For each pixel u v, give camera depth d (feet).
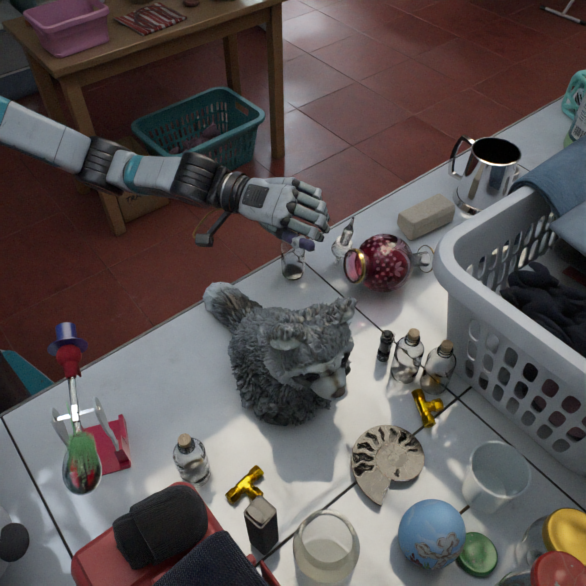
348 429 2.465
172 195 3.052
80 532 2.185
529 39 11.498
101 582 1.673
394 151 8.993
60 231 7.813
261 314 2.477
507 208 2.372
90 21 5.846
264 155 8.944
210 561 1.543
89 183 3.493
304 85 10.357
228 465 2.360
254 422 2.490
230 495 2.225
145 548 1.617
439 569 2.090
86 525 2.202
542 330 1.915
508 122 9.515
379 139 9.213
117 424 2.476
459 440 2.428
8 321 6.776
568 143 3.731
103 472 2.332
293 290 2.997
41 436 2.452
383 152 8.977
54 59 5.891
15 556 1.852
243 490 2.251
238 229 7.816
